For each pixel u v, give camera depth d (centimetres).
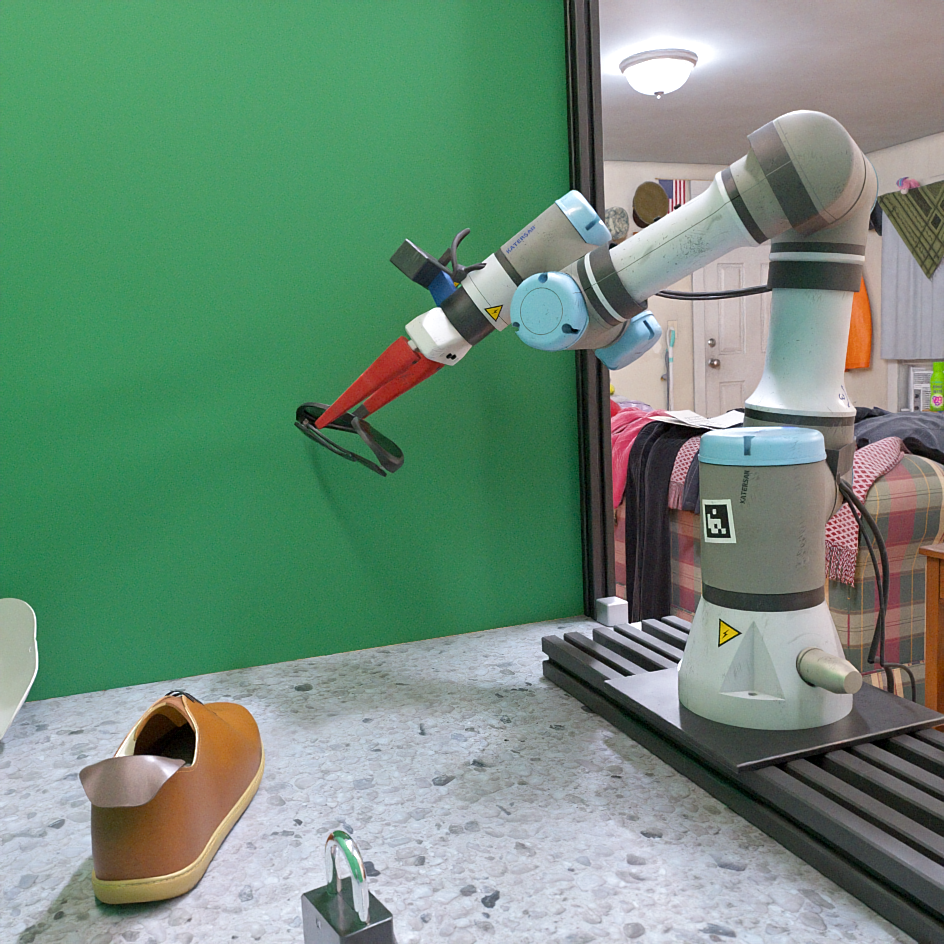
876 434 261.1
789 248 75.4
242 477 97.7
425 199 101.7
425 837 62.8
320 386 99.6
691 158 605.0
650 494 307.0
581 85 103.6
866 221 74.8
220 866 60.3
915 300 580.2
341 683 93.6
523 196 105.6
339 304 99.5
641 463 312.7
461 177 102.8
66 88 88.3
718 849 59.6
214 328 95.2
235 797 65.5
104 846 55.1
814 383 76.2
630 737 77.4
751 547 66.8
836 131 64.6
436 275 91.0
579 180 105.0
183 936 53.1
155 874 55.3
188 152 92.6
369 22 97.7
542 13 104.3
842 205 68.1
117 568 94.2
